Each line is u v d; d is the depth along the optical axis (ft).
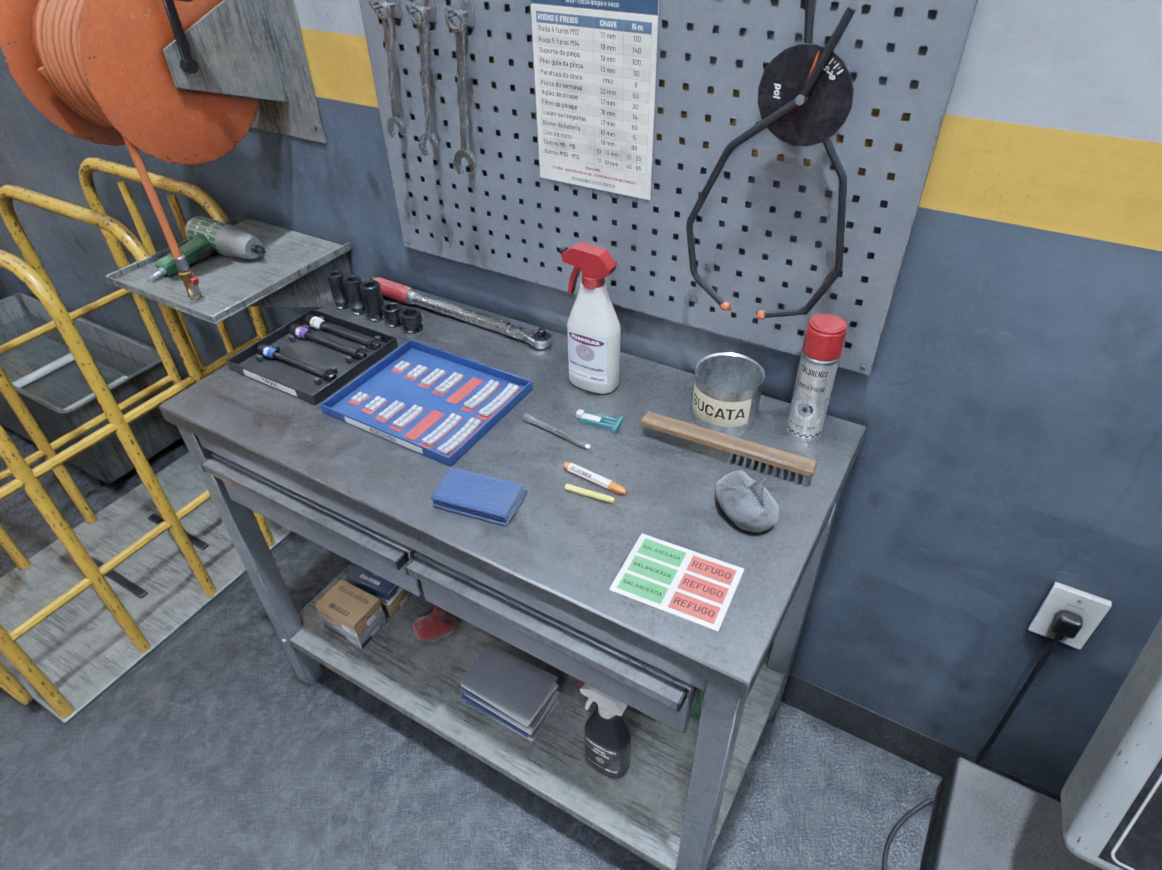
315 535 4.269
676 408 4.157
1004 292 3.296
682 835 4.003
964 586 4.334
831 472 3.733
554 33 3.621
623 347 4.632
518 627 3.462
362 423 4.012
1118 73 2.673
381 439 3.989
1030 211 3.064
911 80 3.015
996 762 5.042
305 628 5.725
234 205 5.877
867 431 4.070
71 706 5.888
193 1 4.203
